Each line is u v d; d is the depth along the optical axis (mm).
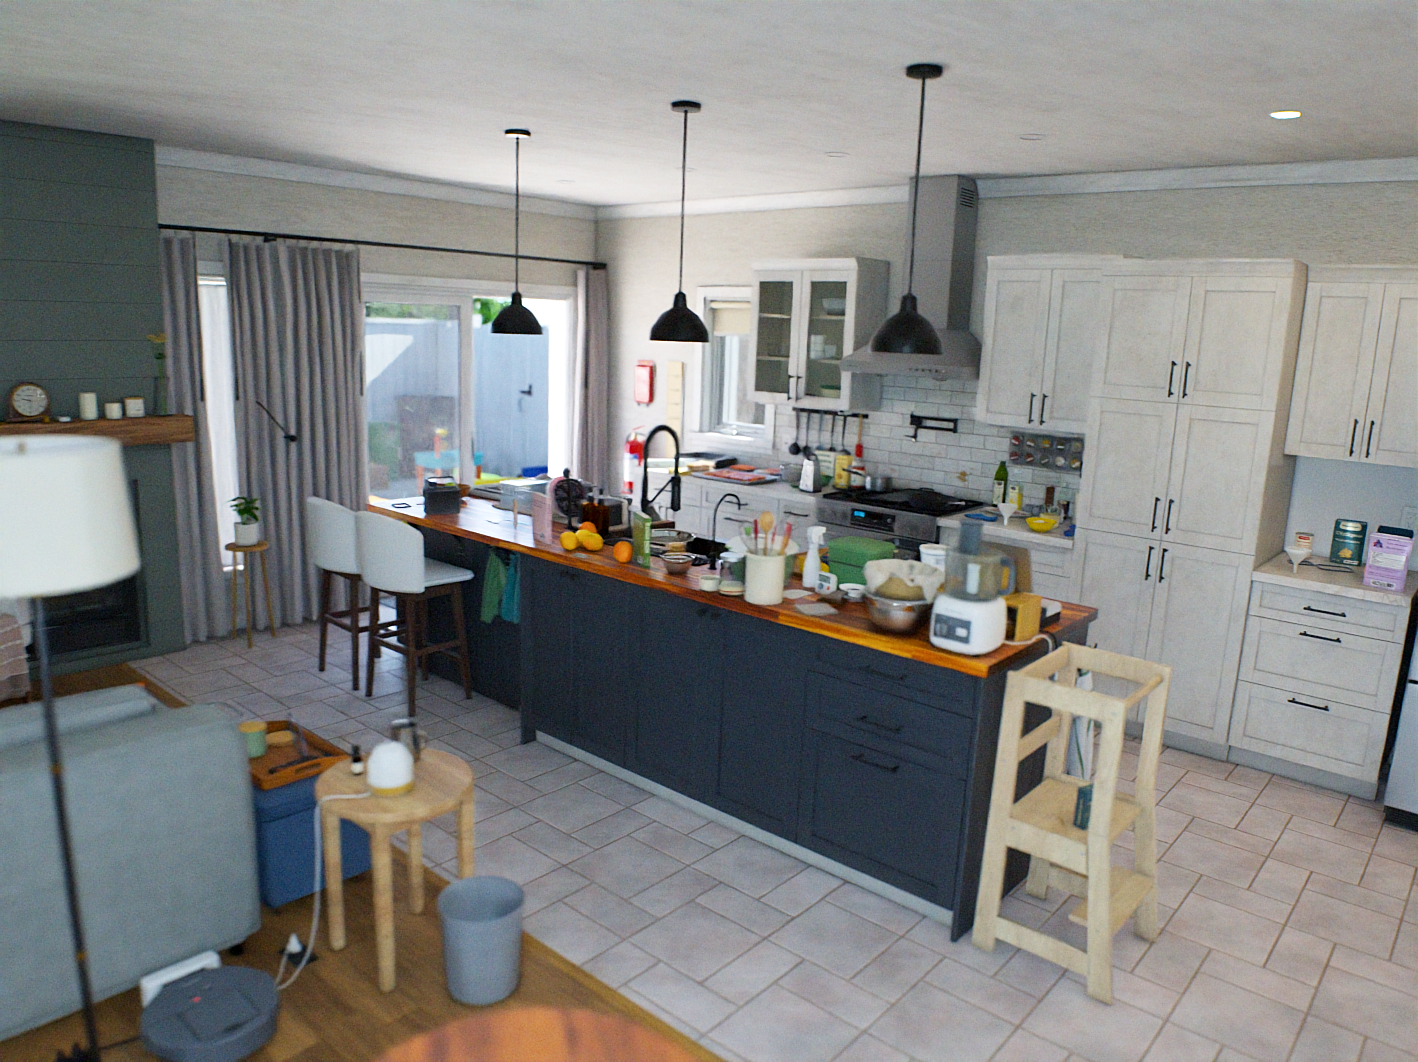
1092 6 2507
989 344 5172
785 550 3558
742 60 3192
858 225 5978
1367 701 4003
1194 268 4209
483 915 2861
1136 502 4518
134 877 2537
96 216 4757
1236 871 3515
